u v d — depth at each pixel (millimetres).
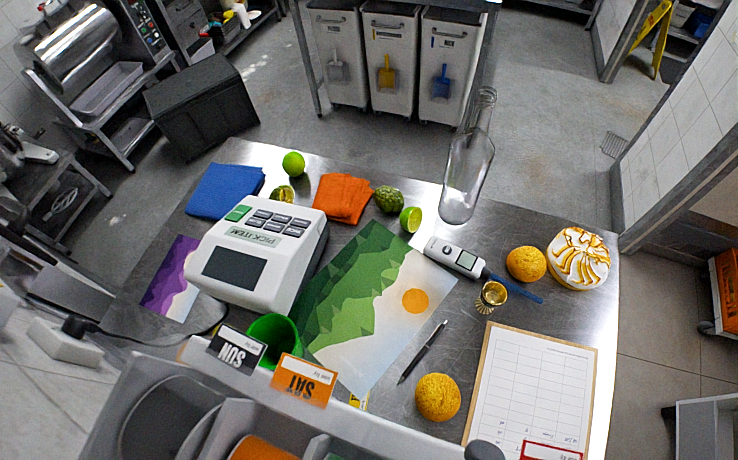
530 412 464
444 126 2056
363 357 536
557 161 1850
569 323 533
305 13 3067
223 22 2479
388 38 1571
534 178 1797
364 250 639
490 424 462
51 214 1735
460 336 541
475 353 525
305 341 554
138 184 2020
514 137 1970
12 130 1418
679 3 2115
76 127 1713
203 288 507
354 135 2069
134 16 1680
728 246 1188
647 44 2530
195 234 690
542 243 617
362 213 684
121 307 611
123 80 1831
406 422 480
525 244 619
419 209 636
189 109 1800
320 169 755
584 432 437
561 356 502
